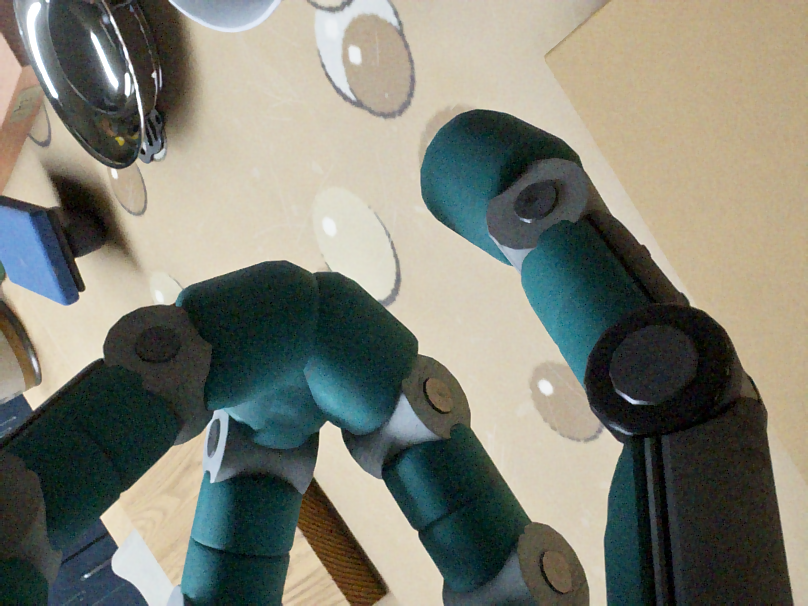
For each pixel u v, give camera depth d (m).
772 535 0.106
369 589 0.543
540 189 0.142
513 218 0.142
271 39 0.391
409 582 0.518
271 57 0.396
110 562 2.009
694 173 0.250
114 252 0.620
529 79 0.300
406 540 0.499
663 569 0.103
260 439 0.164
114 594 2.027
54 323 0.786
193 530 0.168
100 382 0.144
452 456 0.162
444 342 0.396
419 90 0.339
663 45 0.240
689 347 0.115
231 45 0.414
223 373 0.152
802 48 0.214
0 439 0.139
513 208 0.143
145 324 0.152
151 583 0.909
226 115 0.443
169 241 0.550
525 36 0.294
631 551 0.107
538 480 0.391
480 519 0.160
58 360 0.828
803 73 0.217
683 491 0.107
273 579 0.167
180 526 0.703
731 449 0.109
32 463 0.134
